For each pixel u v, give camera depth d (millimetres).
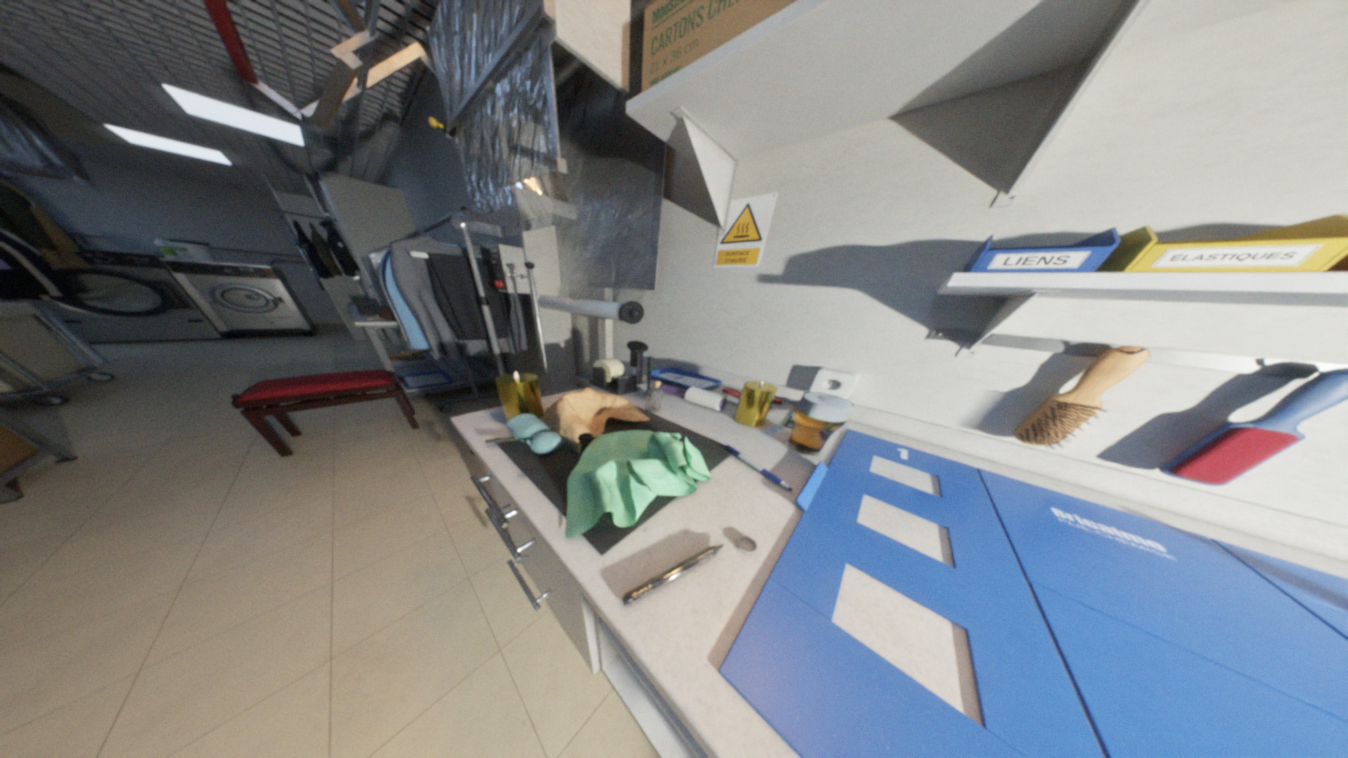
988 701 192
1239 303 334
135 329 3142
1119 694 200
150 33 1406
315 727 579
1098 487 456
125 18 1325
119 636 696
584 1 462
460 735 583
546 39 472
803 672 200
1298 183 301
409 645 720
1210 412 379
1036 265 330
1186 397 387
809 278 646
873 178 518
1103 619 252
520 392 505
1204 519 401
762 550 300
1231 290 255
